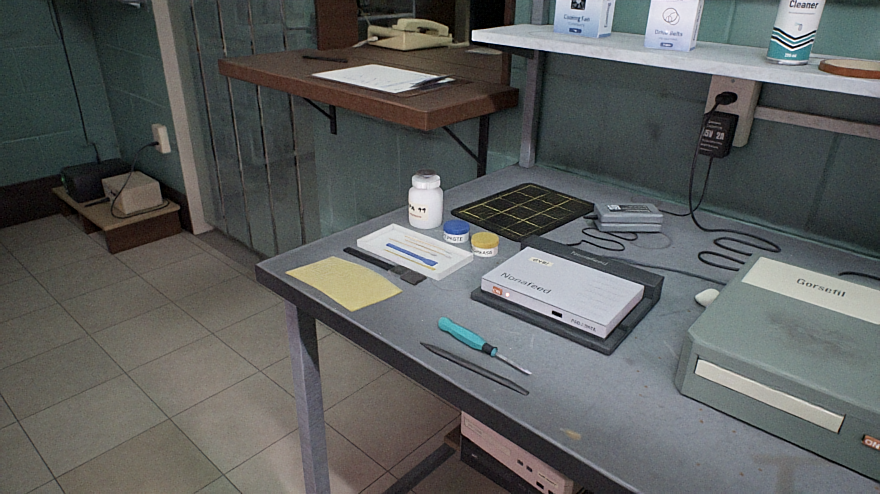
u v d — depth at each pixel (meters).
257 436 1.672
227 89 3.367
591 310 0.739
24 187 2.853
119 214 2.668
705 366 0.625
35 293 2.324
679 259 0.947
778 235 1.035
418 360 0.703
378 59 1.610
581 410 0.632
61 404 1.772
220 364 1.954
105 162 2.905
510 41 1.054
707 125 0.996
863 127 0.902
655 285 0.792
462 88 1.298
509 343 0.737
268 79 1.436
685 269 0.917
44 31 2.717
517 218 1.072
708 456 0.578
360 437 1.675
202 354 1.999
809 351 0.605
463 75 1.431
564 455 0.583
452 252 0.942
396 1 4.052
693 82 1.064
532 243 0.897
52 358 1.965
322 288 0.843
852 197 0.955
